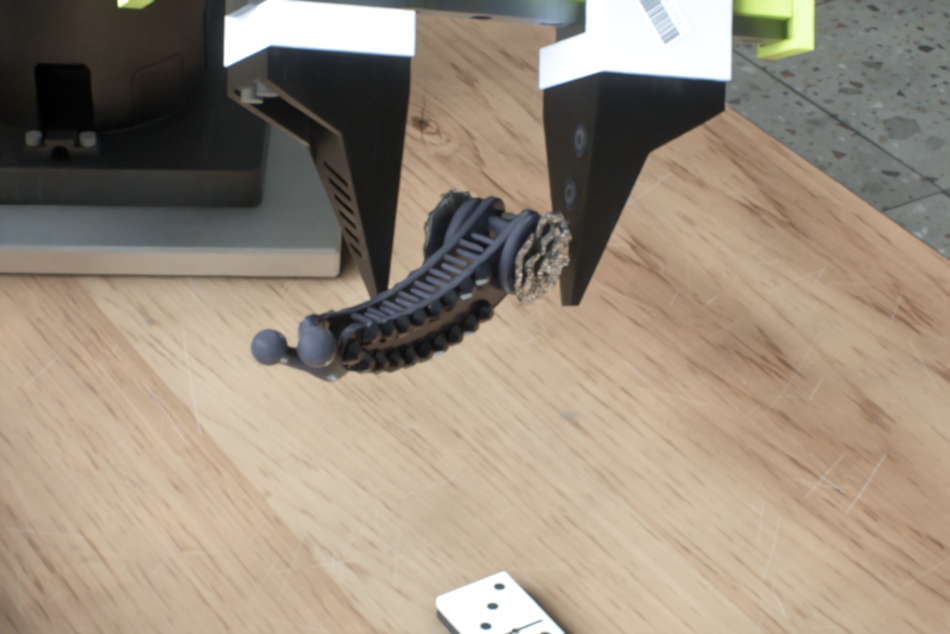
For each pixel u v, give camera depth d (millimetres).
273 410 738
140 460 715
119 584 666
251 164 812
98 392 744
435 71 934
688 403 748
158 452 718
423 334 567
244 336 773
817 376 762
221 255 794
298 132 590
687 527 695
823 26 2640
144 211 813
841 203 856
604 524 695
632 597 667
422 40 957
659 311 792
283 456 718
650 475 715
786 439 733
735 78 2528
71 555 676
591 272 601
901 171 2368
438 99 914
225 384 749
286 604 660
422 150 880
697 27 599
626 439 731
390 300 565
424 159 875
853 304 799
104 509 694
